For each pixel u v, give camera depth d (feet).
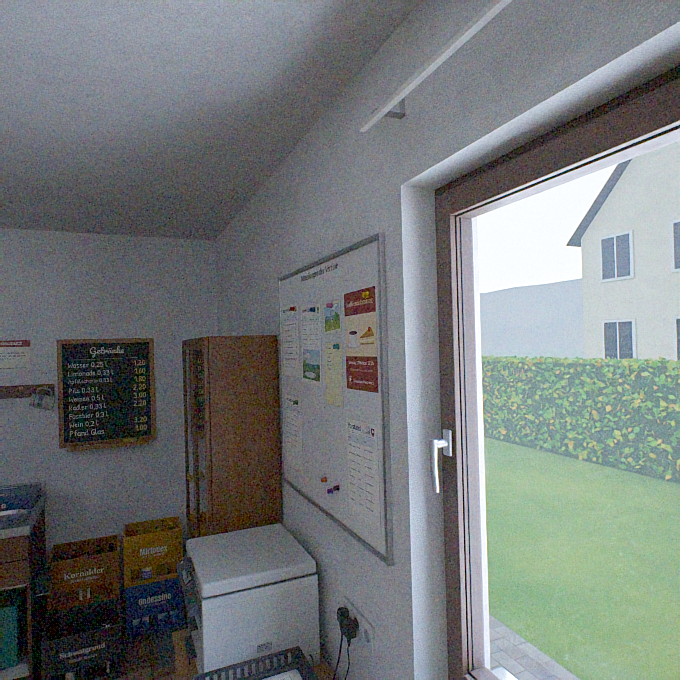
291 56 4.503
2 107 5.296
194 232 11.284
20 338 10.526
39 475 10.626
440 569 4.235
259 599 5.453
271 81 4.920
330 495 5.607
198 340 7.432
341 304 5.209
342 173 5.207
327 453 5.662
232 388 7.118
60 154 6.603
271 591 5.510
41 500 10.206
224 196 8.643
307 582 5.682
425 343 4.211
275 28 4.099
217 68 4.665
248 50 4.394
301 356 6.407
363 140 4.747
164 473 11.647
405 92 3.577
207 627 5.224
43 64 4.523
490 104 3.126
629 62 2.370
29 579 8.829
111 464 11.194
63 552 10.695
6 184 7.723
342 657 5.496
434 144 3.687
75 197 8.472
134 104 5.308
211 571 5.533
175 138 6.197
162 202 8.899
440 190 4.184
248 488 7.188
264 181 7.911
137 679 9.132
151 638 10.412
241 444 7.157
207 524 7.016
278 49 4.391
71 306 10.923
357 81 4.836
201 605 5.231
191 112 5.524
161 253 11.701
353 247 4.873
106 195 8.408
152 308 11.600
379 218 4.490
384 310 4.392
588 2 2.465
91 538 11.007
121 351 11.273
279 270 7.340
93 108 5.372
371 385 4.616
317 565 6.153
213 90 5.063
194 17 3.935
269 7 3.843
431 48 3.695
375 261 4.495
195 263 12.012
